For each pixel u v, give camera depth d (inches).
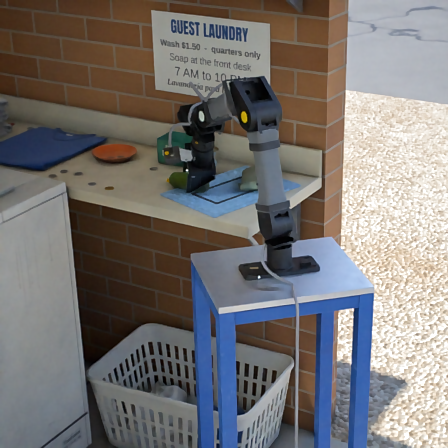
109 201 106.45
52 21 122.09
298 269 92.79
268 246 92.88
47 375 112.35
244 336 126.59
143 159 116.71
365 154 224.82
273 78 109.64
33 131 124.66
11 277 103.42
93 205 130.80
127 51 118.17
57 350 112.98
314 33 105.01
